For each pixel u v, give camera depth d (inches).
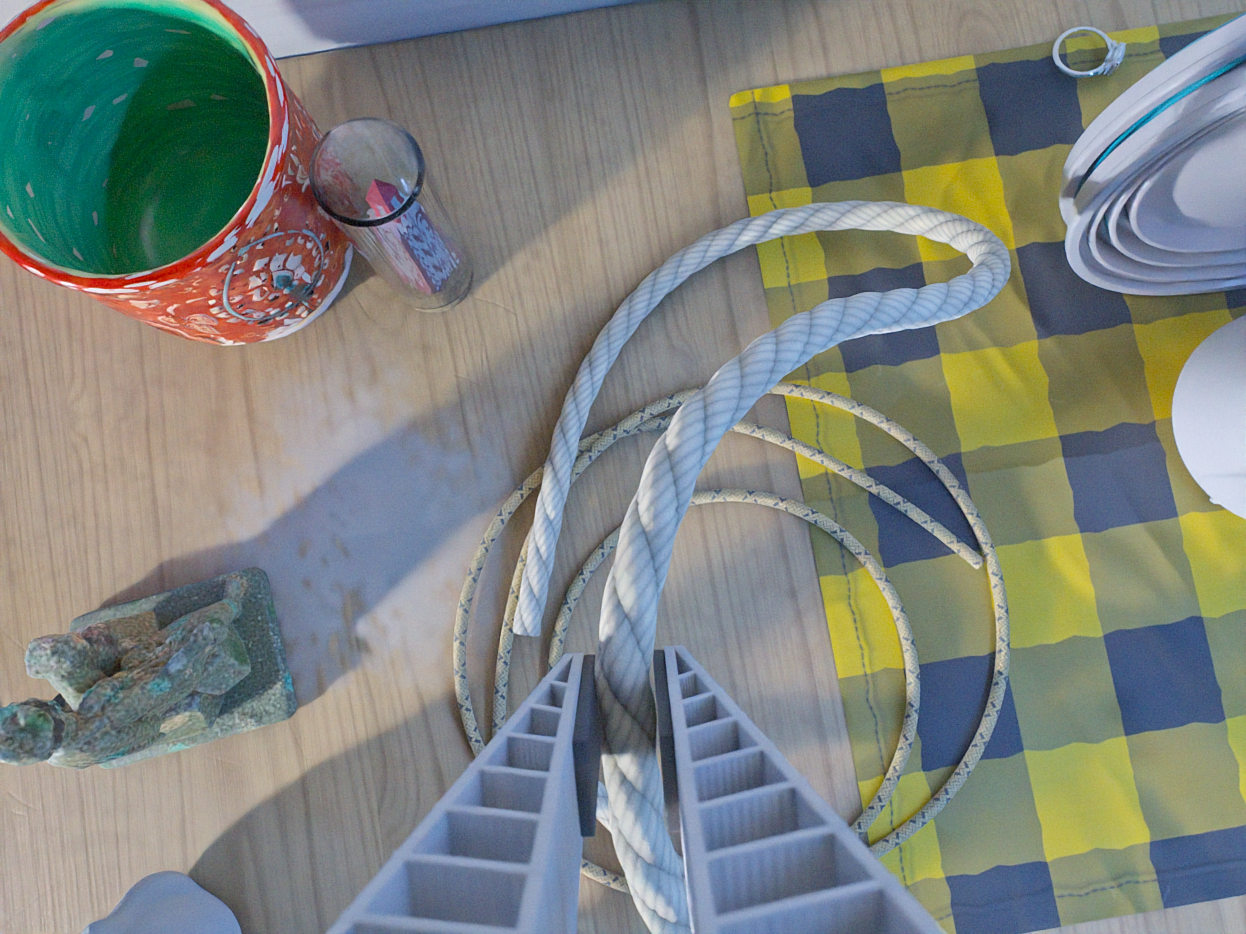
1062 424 11.93
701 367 12.10
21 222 9.31
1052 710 11.53
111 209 11.25
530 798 4.10
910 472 11.89
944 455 11.91
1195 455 11.30
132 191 11.52
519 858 3.72
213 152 11.76
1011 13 12.64
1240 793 11.39
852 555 11.77
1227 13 12.61
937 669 11.60
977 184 12.33
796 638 11.69
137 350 12.20
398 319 12.21
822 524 11.66
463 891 3.37
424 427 12.04
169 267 8.74
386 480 11.93
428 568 11.83
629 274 12.26
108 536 11.92
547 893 3.28
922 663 11.61
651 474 5.72
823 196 12.33
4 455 12.05
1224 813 11.37
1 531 11.94
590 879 11.37
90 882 11.42
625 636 5.38
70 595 11.83
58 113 10.00
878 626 11.67
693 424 5.87
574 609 11.75
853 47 12.60
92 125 10.50
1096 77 12.47
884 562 11.76
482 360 12.14
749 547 11.83
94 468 12.02
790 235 12.27
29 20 9.08
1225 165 10.10
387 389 12.11
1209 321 12.06
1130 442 11.89
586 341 12.16
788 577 11.78
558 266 12.28
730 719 4.53
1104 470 11.85
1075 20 12.62
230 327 10.53
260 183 8.83
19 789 11.56
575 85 12.57
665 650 5.75
